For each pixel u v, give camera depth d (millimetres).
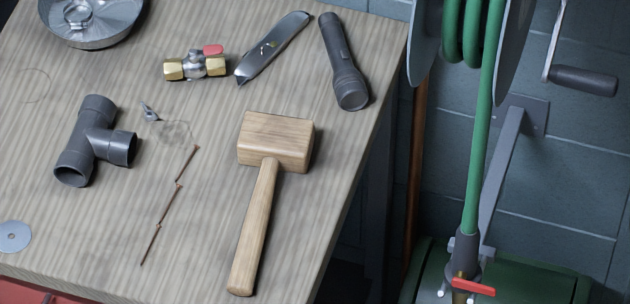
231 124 2237
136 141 2200
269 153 2156
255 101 2260
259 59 2283
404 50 2326
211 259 2107
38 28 2343
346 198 2165
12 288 2208
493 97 1843
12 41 2329
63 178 2175
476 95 2434
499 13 1790
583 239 2637
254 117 2182
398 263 2872
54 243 2124
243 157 2177
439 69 2413
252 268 2070
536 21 2264
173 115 2247
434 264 2561
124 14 2341
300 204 2157
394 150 2566
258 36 2330
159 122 2240
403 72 2446
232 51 2314
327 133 2226
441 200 2678
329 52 2279
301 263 2102
